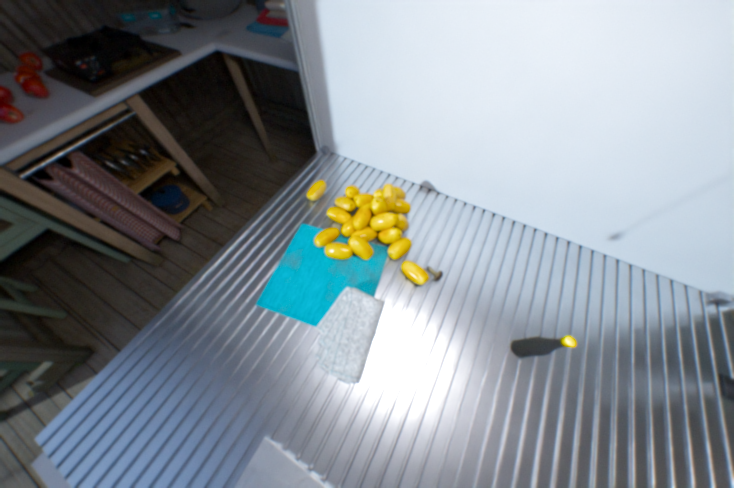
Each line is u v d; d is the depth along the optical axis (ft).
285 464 1.722
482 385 1.998
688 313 2.259
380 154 3.078
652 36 1.344
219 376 2.056
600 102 1.661
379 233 2.613
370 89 2.448
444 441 1.800
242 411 1.924
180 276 5.171
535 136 2.027
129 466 1.783
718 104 1.413
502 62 1.758
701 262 2.145
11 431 3.834
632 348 2.101
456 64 1.910
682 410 1.883
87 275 5.233
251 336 2.219
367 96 2.527
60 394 4.084
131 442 1.857
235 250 2.701
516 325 2.218
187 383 2.034
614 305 2.292
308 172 3.324
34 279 5.210
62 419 1.923
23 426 3.865
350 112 2.799
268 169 6.844
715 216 1.835
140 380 2.053
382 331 2.217
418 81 2.154
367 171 3.309
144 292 5.000
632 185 1.950
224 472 1.737
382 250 2.649
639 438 1.784
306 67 2.584
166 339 2.222
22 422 3.892
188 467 1.756
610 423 1.833
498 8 1.557
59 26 4.222
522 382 1.984
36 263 5.222
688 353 2.068
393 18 1.882
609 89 1.590
